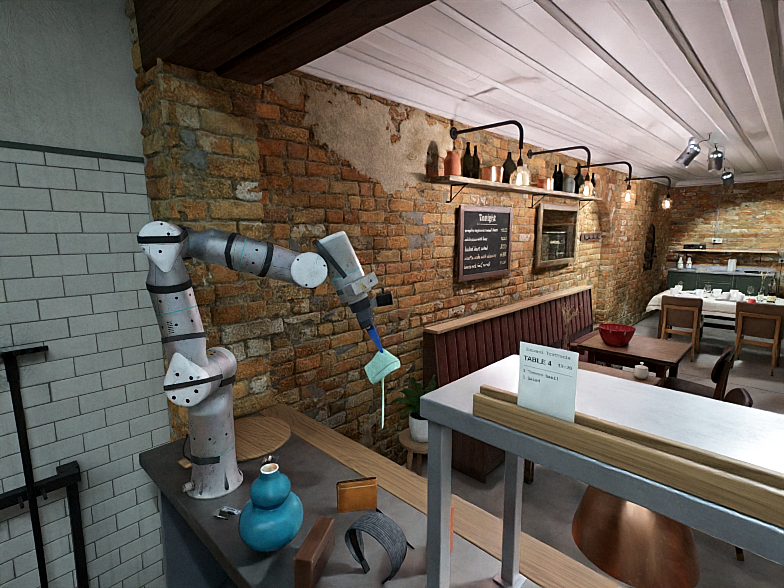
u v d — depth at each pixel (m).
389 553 0.882
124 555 1.791
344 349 2.579
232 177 1.650
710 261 8.349
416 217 2.933
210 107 1.566
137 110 1.648
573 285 5.263
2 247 1.413
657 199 7.818
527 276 4.297
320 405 2.477
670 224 8.717
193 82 1.517
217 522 1.137
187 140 1.517
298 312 2.299
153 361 1.780
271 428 1.630
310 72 2.167
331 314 2.469
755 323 5.053
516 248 4.043
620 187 6.132
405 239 2.861
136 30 1.559
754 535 0.397
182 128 1.512
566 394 0.520
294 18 1.135
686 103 3.333
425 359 3.069
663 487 0.444
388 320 2.855
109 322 1.650
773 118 3.769
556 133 4.110
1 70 1.376
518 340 3.904
